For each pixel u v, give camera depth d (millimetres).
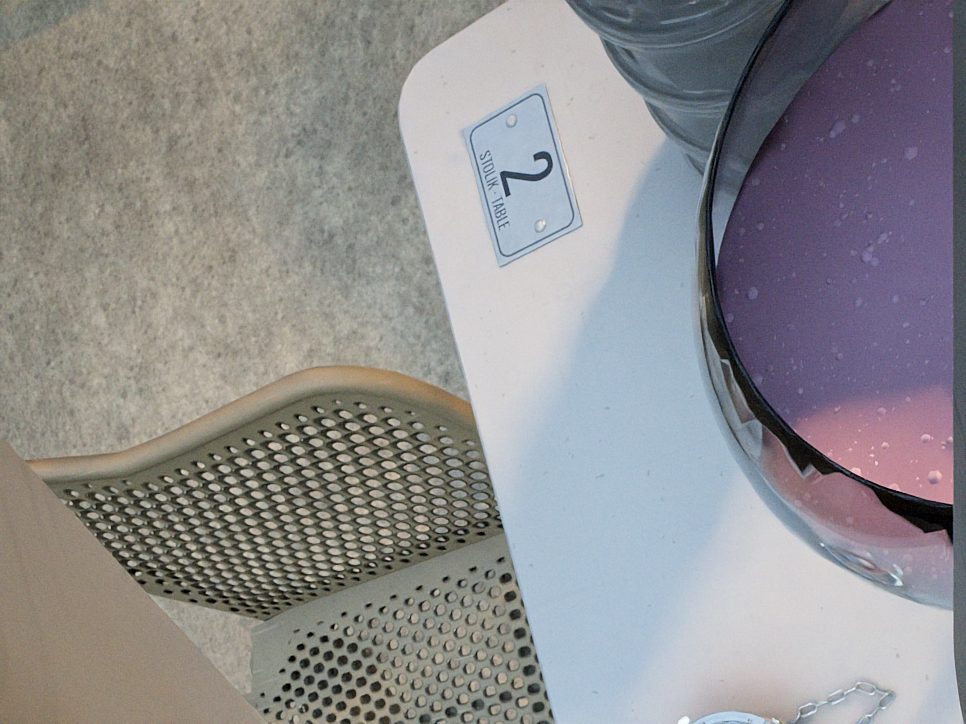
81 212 1485
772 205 196
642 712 399
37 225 1524
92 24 1453
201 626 1444
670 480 388
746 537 377
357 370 559
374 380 562
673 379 385
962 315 59
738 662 381
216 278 1392
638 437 392
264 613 839
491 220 410
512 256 408
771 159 195
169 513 670
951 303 185
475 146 411
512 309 410
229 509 1409
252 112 1349
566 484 405
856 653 364
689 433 383
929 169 185
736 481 377
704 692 388
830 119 191
